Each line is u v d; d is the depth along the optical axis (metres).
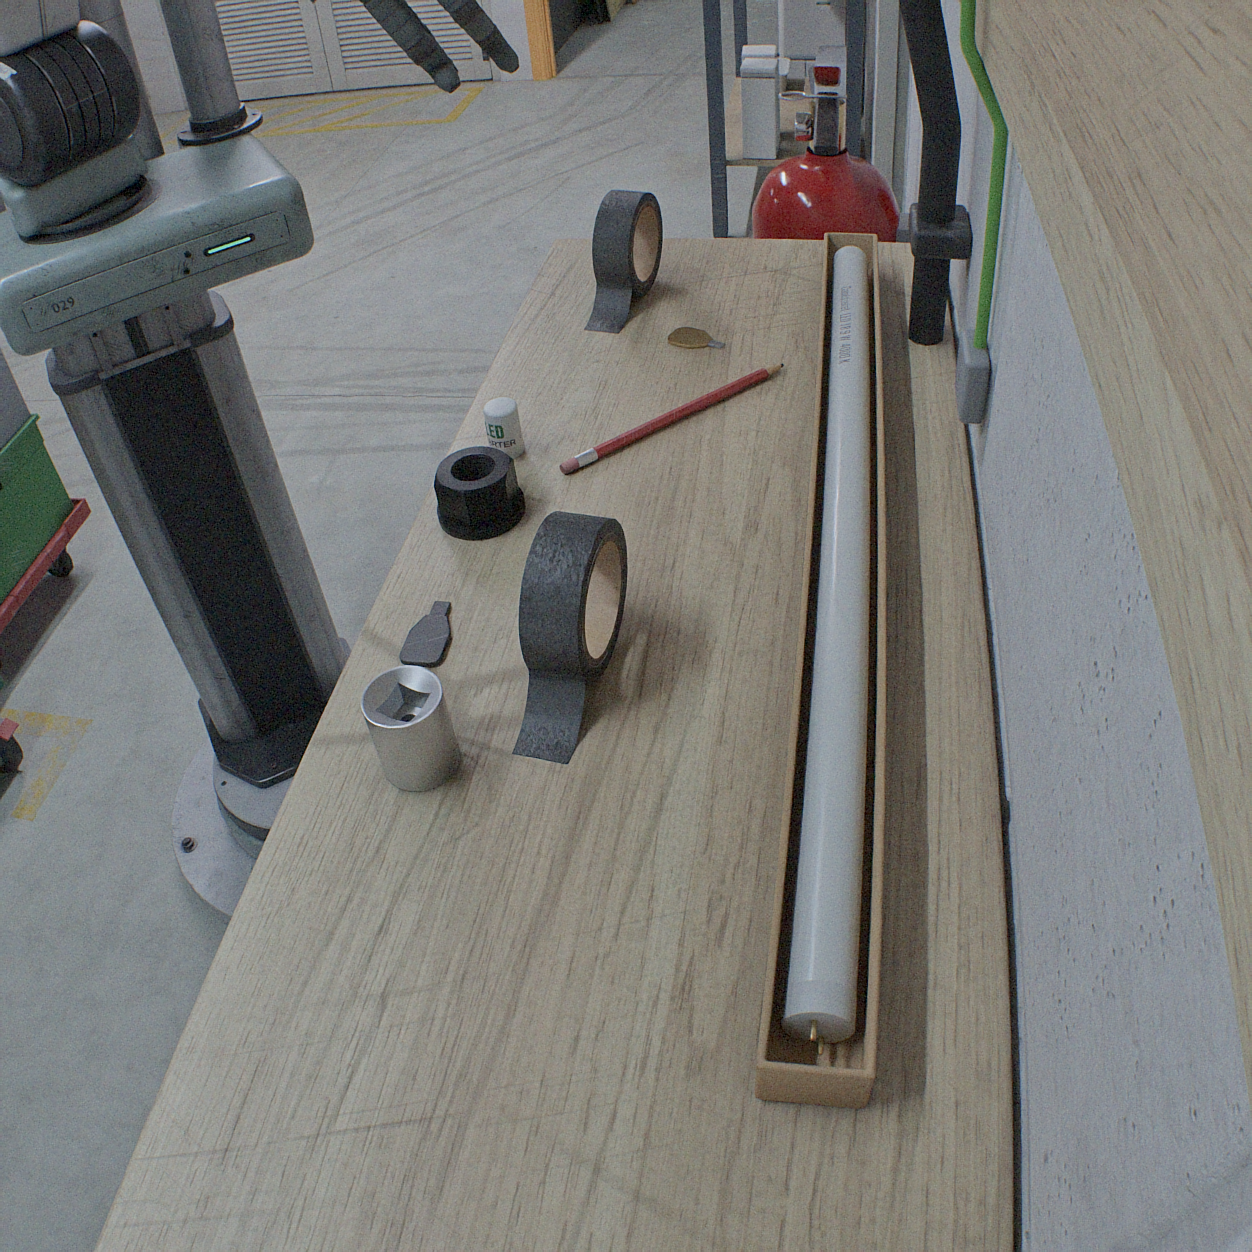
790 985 0.376
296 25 4.153
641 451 0.655
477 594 0.575
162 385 1.150
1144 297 0.217
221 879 1.474
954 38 0.746
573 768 0.485
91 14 0.893
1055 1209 0.288
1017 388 0.481
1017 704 0.444
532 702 0.504
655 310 0.782
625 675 0.524
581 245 0.875
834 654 0.481
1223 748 0.163
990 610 0.543
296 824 0.475
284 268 3.032
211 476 1.247
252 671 1.446
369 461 2.262
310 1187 0.356
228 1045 0.398
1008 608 0.482
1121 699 0.287
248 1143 0.369
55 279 0.840
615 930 0.424
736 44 3.219
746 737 0.489
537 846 0.457
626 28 4.663
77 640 1.939
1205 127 0.174
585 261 0.852
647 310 0.783
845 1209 0.336
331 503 2.167
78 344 1.079
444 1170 0.358
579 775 0.482
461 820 0.470
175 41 0.947
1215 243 0.172
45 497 1.923
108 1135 1.248
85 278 0.853
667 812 0.464
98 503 2.258
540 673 0.500
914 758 0.472
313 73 4.291
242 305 2.884
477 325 2.650
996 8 0.421
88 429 1.139
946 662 0.511
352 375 2.532
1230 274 0.165
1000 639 0.499
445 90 0.658
